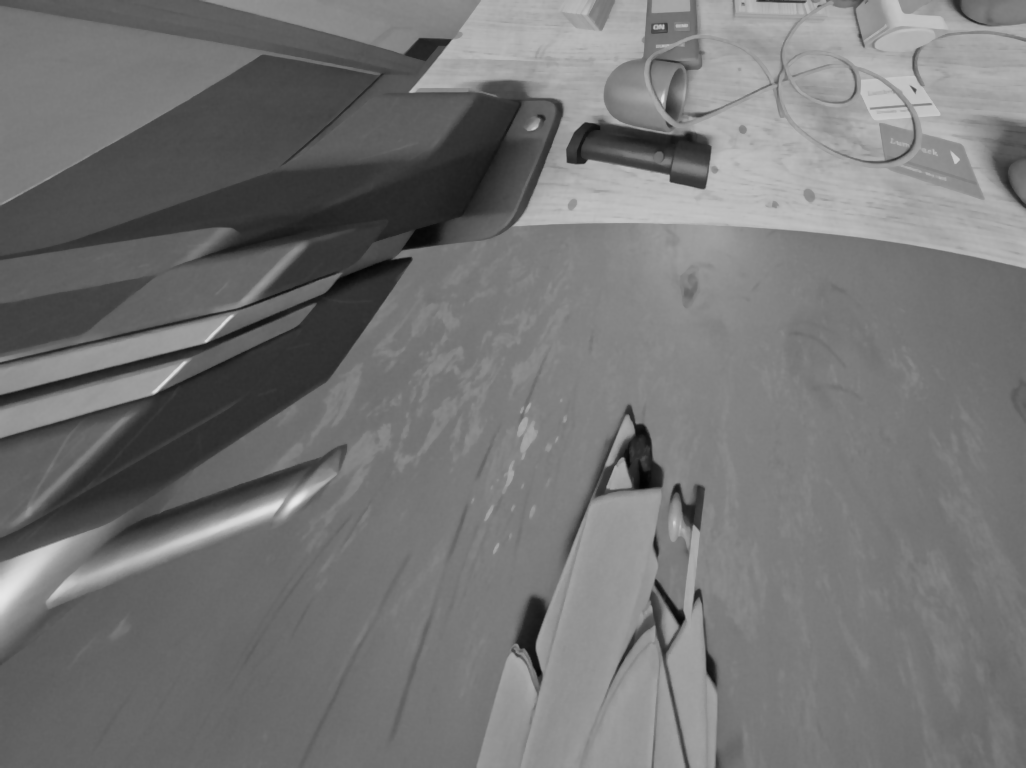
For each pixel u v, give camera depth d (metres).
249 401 0.161
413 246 0.221
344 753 0.670
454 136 0.213
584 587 0.641
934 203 0.249
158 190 0.941
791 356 0.809
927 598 0.704
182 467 0.153
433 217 0.207
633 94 0.219
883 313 0.861
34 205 0.857
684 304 0.850
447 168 0.211
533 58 0.322
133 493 0.146
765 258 0.906
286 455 0.791
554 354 0.812
